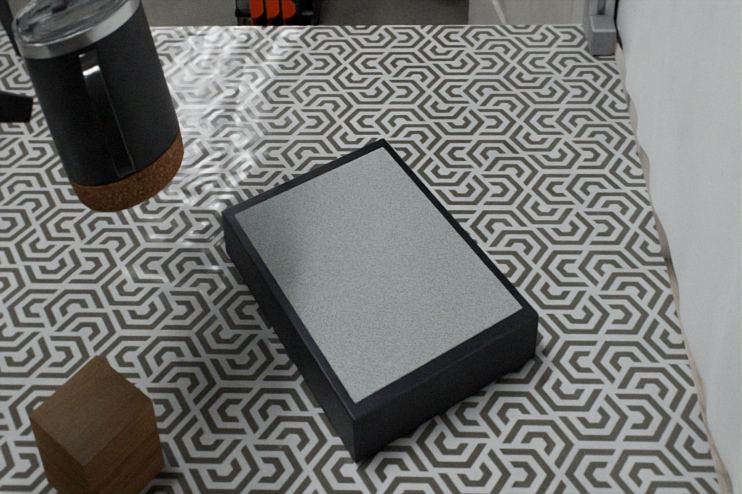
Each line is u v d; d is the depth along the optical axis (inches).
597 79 42.36
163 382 31.64
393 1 119.43
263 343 32.64
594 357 31.79
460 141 39.71
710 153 29.77
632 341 32.21
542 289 33.94
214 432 30.22
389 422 29.12
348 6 118.96
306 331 30.60
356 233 33.56
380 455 29.46
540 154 38.99
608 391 30.84
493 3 98.82
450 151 39.29
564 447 29.45
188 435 30.18
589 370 31.43
